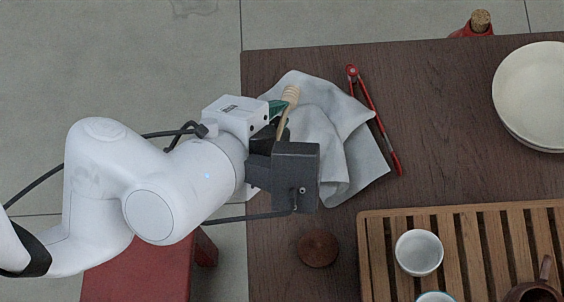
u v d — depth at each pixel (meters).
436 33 2.311
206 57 2.303
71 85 2.282
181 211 1.034
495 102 1.536
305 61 1.670
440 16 2.331
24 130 2.234
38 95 2.273
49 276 1.054
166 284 1.837
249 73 1.664
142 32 2.340
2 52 2.328
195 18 2.352
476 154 1.583
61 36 2.342
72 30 2.349
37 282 2.074
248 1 2.368
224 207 2.135
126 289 1.835
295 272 1.506
